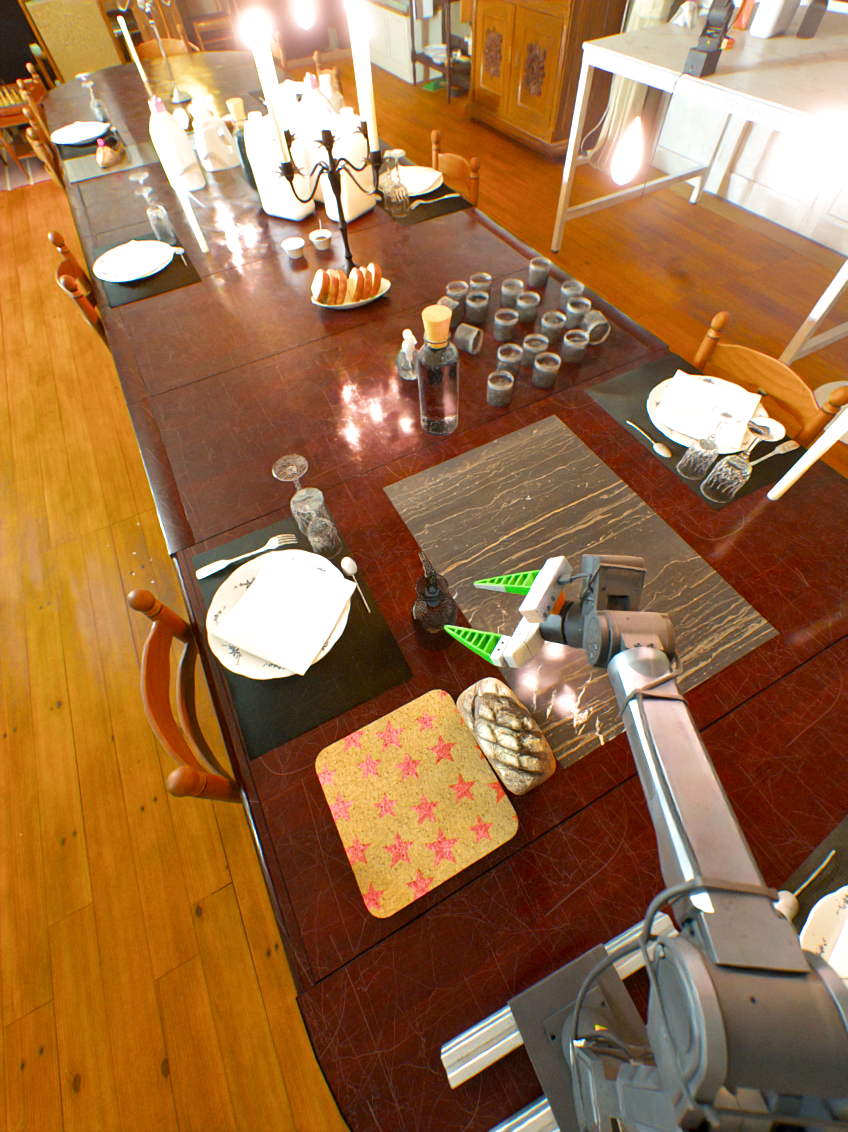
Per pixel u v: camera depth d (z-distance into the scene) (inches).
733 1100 9.99
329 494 39.04
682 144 130.28
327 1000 22.45
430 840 25.58
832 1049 8.51
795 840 24.98
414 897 24.28
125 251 60.81
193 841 52.62
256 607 32.92
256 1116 41.27
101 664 64.26
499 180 139.41
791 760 27.01
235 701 30.15
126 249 60.88
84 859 52.17
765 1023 8.72
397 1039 21.64
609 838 25.40
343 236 52.89
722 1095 10.07
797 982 9.20
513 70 139.58
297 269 58.51
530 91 136.74
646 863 24.74
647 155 139.48
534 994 21.09
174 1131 41.02
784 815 25.60
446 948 23.27
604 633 16.76
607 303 51.69
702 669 29.89
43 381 98.06
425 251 59.44
